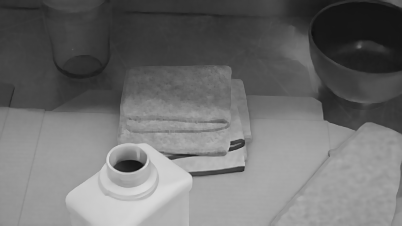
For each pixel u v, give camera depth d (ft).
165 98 3.458
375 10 3.688
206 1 4.010
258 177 3.310
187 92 3.487
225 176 3.311
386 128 3.491
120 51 3.859
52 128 3.483
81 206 2.435
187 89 3.500
